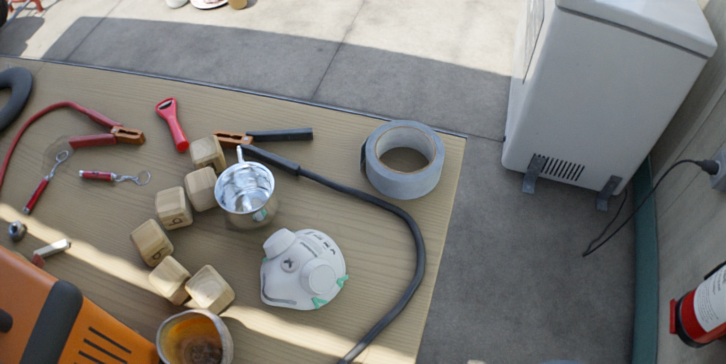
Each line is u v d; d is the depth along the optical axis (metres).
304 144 0.704
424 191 0.647
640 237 1.576
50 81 0.801
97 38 2.302
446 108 1.974
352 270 0.590
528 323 1.442
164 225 0.596
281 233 0.561
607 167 1.575
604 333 1.411
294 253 0.544
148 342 0.463
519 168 1.726
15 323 0.292
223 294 0.528
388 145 0.691
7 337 0.284
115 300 0.548
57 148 0.696
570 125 1.469
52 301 0.307
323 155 0.693
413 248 0.609
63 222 0.612
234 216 0.580
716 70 1.177
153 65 2.135
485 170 1.792
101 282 0.561
